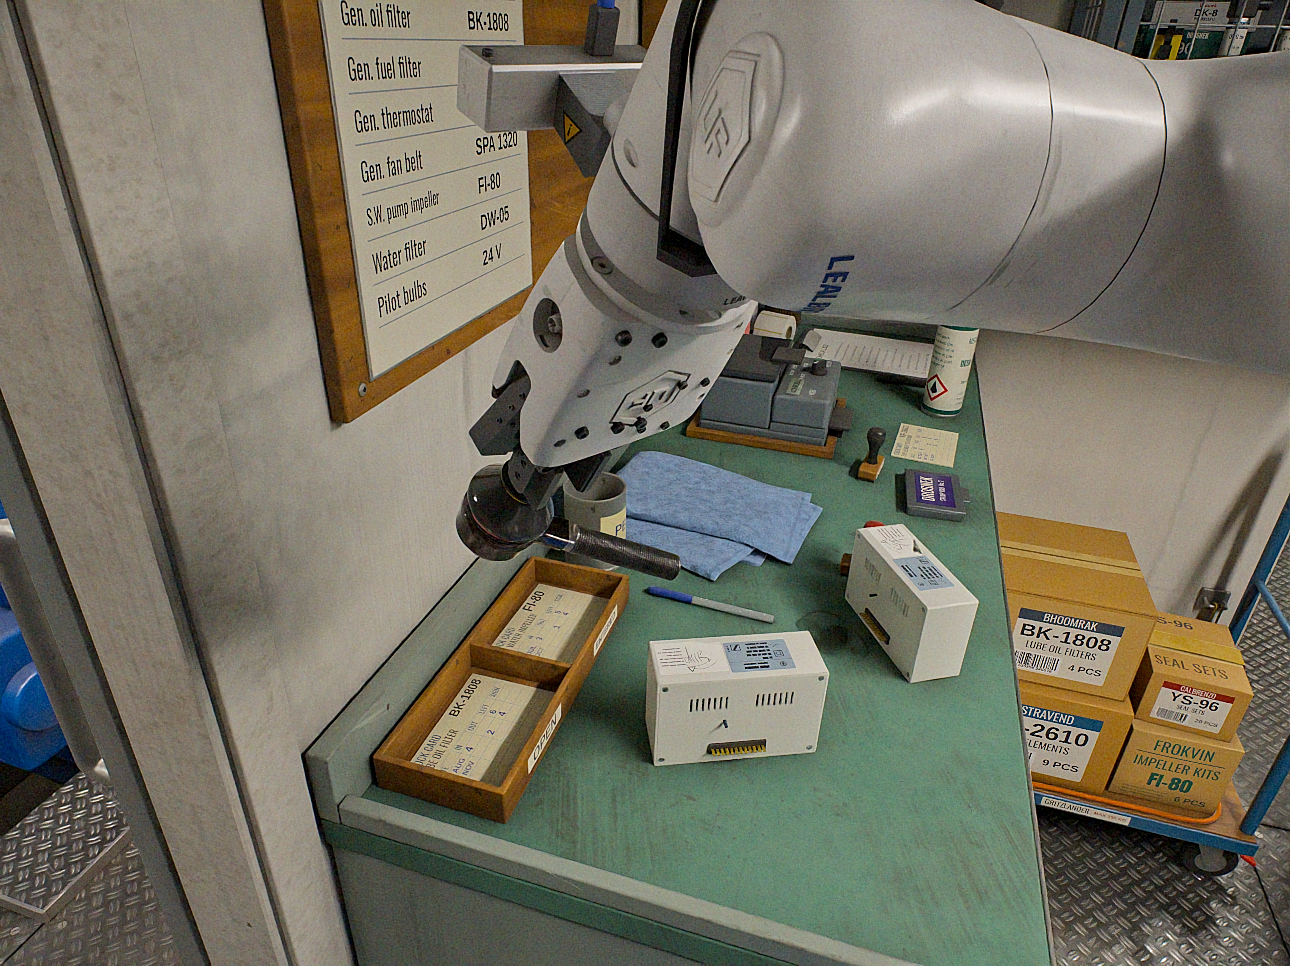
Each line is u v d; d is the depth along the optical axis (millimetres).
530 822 651
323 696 638
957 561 1001
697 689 670
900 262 179
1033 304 208
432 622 757
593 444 374
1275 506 1723
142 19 399
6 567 550
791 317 1644
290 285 528
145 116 400
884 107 159
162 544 465
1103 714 1554
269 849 592
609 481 971
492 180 723
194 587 482
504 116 320
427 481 737
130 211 401
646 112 259
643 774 697
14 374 431
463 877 626
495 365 829
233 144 465
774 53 169
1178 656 1579
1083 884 1652
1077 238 192
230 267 478
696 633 865
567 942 631
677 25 212
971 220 177
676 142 247
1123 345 231
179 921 681
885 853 636
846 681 806
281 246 514
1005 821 666
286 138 499
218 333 477
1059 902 1616
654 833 646
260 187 490
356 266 561
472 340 740
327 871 671
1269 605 1622
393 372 628
